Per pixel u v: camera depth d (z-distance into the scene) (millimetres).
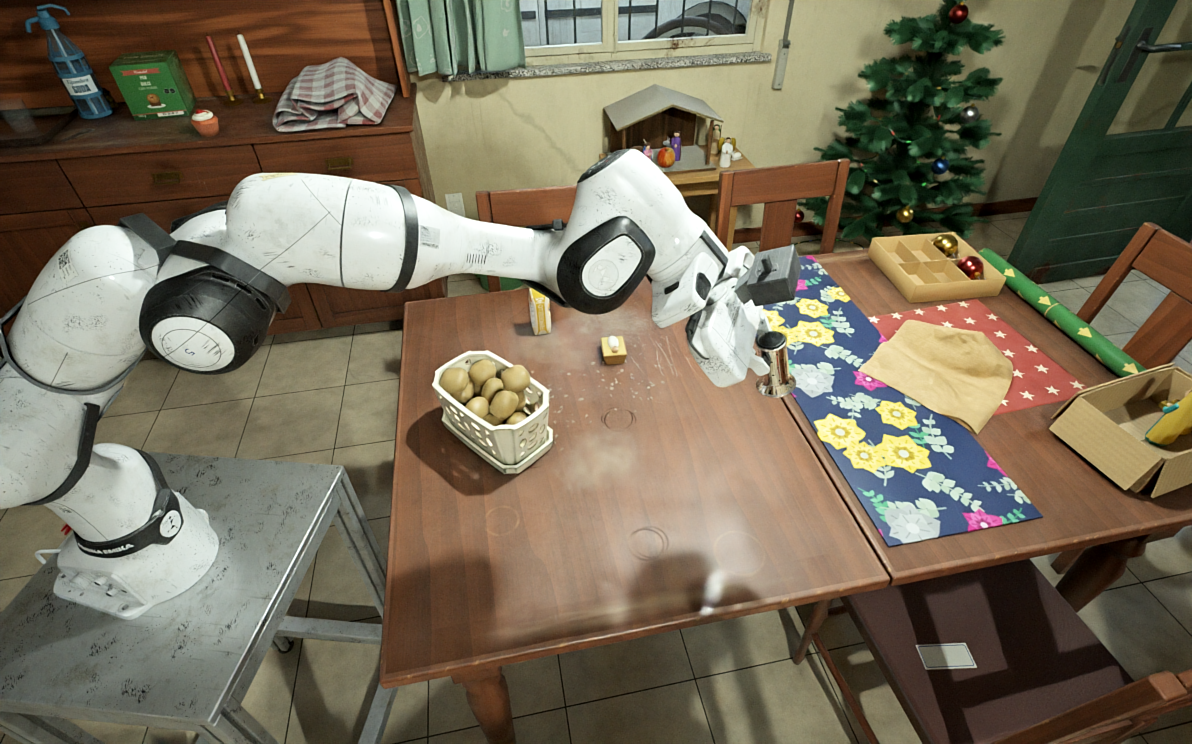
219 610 898
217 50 2171
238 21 2129
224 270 565
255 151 1997
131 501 818
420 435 1143
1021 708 1070
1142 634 1622
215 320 565
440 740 1442
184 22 2101
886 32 2252
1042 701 1078
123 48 2114
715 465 1085
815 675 1548
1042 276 2826
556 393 1227
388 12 2057
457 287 2881
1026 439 1127
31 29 2032
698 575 925
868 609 1207
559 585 914
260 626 883
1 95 2132
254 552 970
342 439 2161
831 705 1495
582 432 1147
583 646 858
